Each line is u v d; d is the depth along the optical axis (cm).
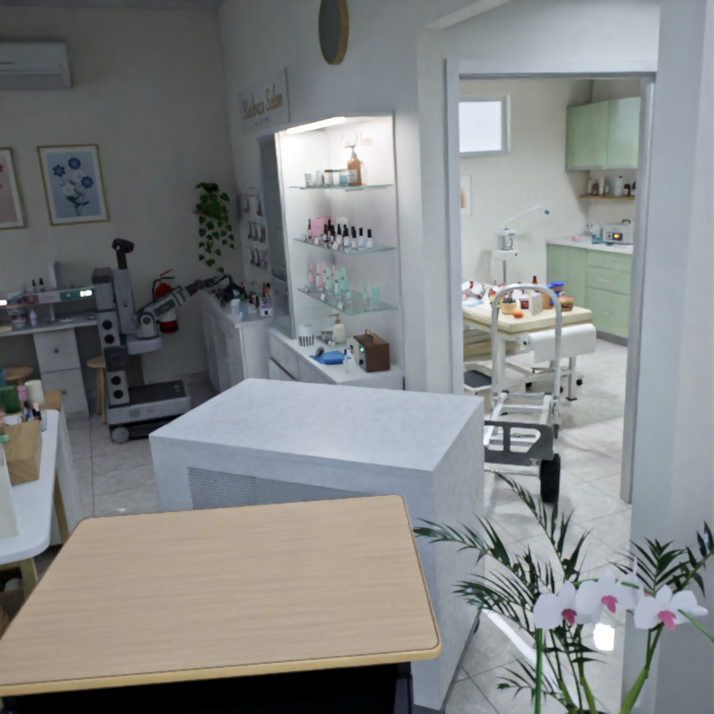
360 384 292.2
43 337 492.7
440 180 260.6
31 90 496.5
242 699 116.3
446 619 207.1
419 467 186.5
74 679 100.2
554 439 427.9
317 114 353.5
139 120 527.6
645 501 171.1
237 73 501.3
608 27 272.4
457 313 275.6
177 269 564.2
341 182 295.4
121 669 101.7
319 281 338.6
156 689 119.8
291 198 343.0
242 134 512.3
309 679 120.0
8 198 505.8
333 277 334.3
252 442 210.6
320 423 222.8
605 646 247.0
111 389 453.1
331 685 118.3
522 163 662.0
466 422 217.0
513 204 668.8
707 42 136.2
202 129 546.2
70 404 510.4
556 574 290.8
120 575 125.8
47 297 507.6
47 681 100.1
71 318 506.0
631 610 182.3
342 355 325.9
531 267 693.8
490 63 255.8
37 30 489.3
